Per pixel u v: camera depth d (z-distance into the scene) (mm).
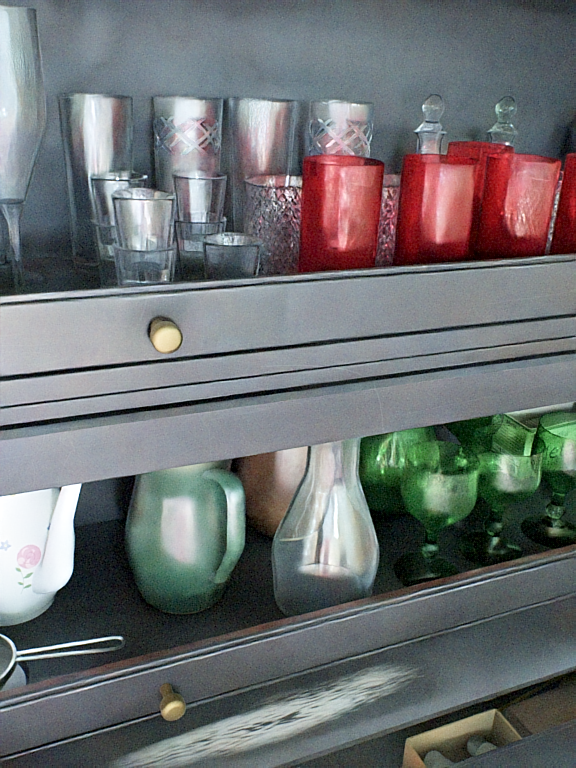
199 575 698
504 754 647
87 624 714
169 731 611
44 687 575
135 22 687
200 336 511
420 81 819
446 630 730
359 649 690
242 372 534
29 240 721
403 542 857
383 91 807
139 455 526
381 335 577
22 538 665
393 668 685
